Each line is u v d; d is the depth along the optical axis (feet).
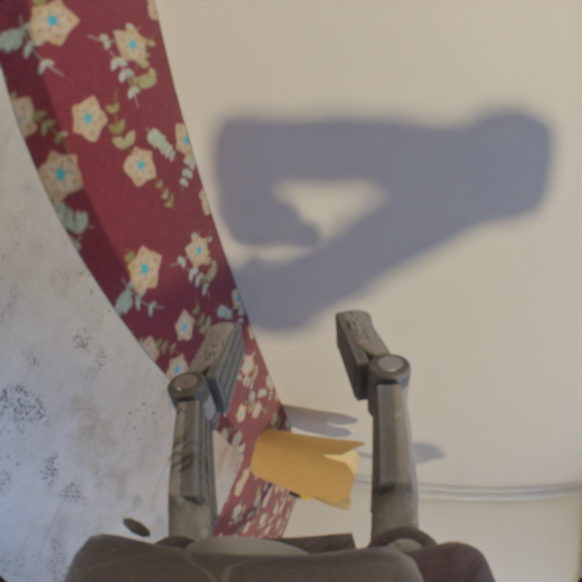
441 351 0.926
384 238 0.715
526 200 0.503
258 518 1.487
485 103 0.412
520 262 0.607
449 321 0.825
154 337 0.668
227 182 0.745
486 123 0.438
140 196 0.571
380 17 0.369
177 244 0.716
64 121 0.351
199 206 0.779
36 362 0.324
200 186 0.767
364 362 0.262
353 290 0.869
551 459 1.324
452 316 0.807
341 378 1.240
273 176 0.694
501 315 0.737
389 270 0.776
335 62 0.463
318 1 0.376
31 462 0.287
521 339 0.765
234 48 0.486
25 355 0.306
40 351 0.332
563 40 0.238
